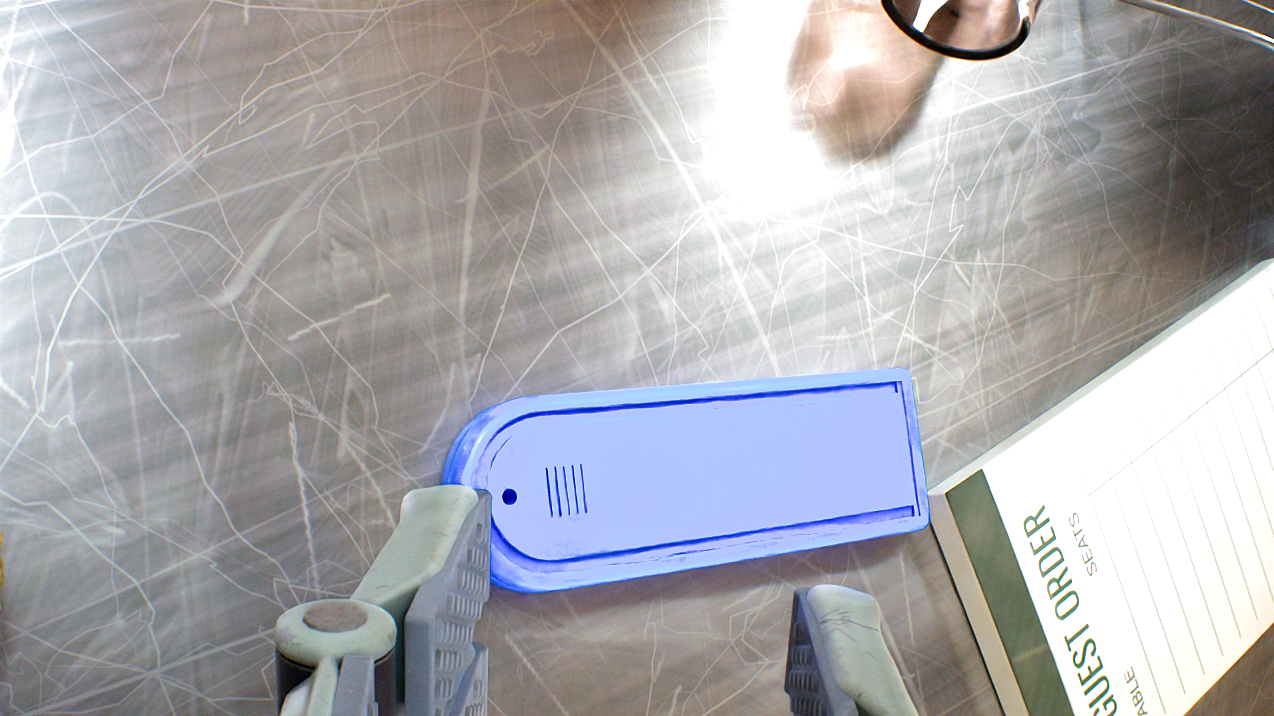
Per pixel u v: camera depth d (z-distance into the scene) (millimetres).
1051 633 315
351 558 240
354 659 157
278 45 248
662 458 266
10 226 217
